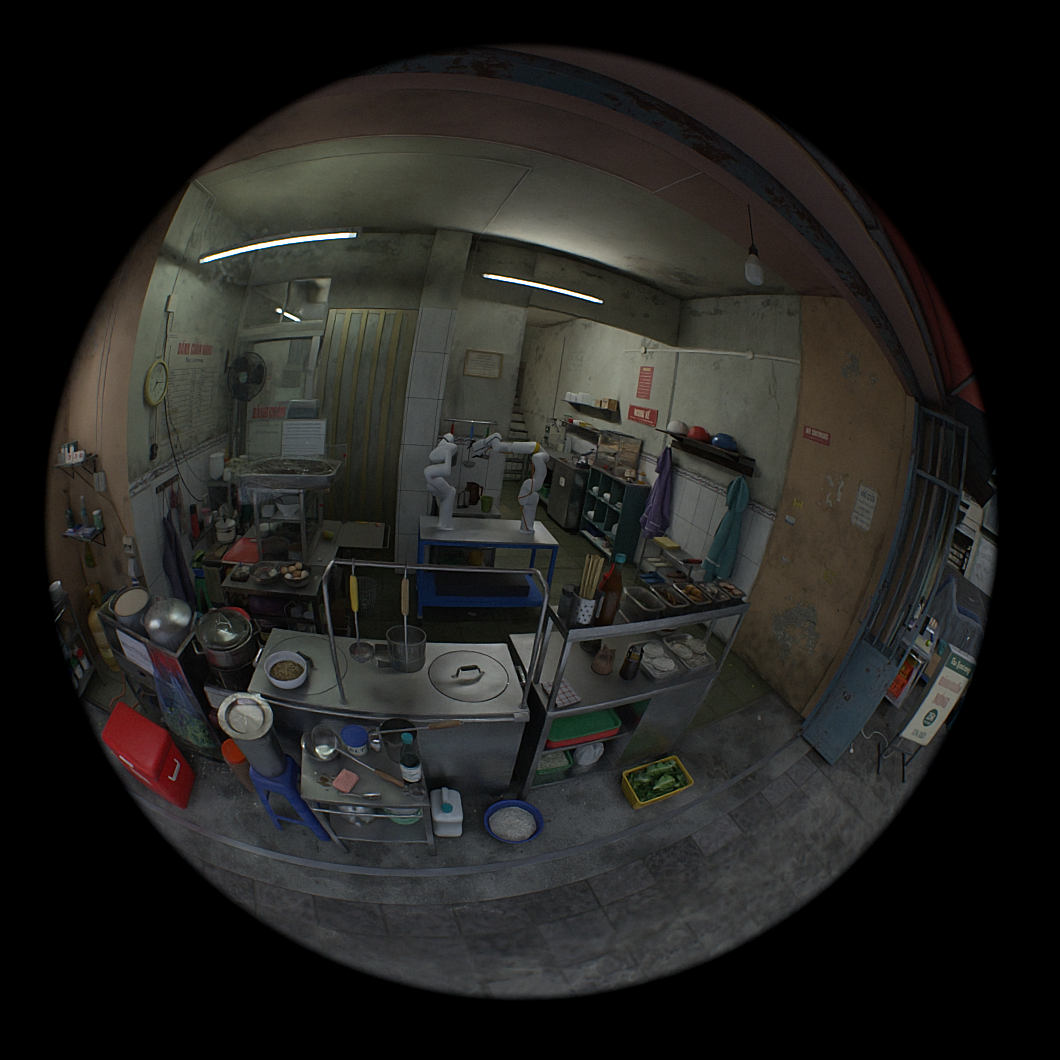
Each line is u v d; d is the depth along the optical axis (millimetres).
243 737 781
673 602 1351
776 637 2486
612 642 1734
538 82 264
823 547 2125
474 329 3140
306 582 1841
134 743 604
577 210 1958
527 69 220
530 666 1211
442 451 2530
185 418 1824
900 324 630
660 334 3639
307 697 1075
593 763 1632
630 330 3540
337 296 2637
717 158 392
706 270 2432
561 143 1097
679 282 2978
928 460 1128
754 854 972
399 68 176
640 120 346
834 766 1402
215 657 1032
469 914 802
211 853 537
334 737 1022
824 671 1928
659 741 1638
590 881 1024
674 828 1300
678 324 3650
